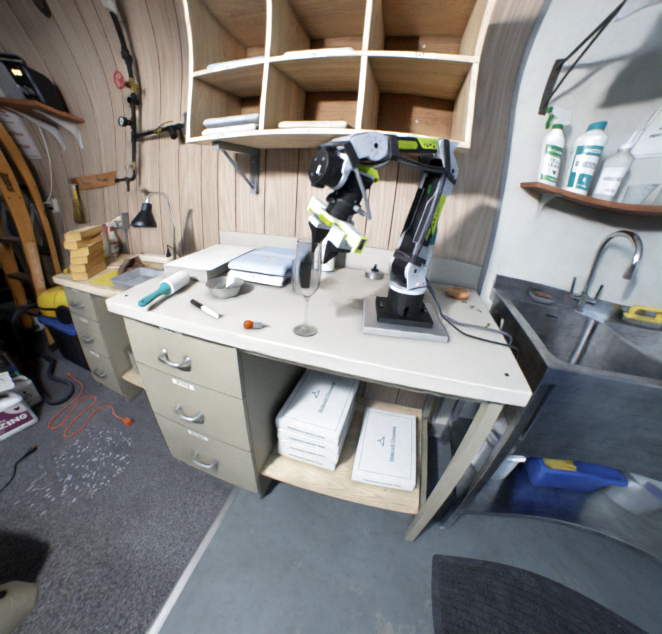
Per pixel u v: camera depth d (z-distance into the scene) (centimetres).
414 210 64.2
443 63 54.6
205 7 65.5
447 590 73.3
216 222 127.9
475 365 58.0
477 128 83.3
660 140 68.5
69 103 119.1
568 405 57.6
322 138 78.0
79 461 101.8
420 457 110.9
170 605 65.2
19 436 107.8
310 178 47.5
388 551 88.5
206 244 134.5
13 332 141.2
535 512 81.8
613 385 51.3
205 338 66.4
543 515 80.4
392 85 77.1
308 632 63.2
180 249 140.2
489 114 79.5
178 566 74.3
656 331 82.0
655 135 68.3
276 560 82.9
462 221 99.8
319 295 87.5
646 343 84.5
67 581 68.8
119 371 136.1
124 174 129.8
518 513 82.4
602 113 69.0
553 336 96.4
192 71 68.3
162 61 97.5
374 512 105.1
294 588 73.8
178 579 70.8
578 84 67.8
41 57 112.7
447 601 70.5
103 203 142.7
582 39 64.6
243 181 115.9
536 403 61.8
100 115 117.2
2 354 117.3
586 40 58.7
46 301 139.9
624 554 85.6
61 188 148.3
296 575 78.3
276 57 61.9
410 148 49.9
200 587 69.9
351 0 60.7
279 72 70.2
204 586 70.3
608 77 66.0
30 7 104.6
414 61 56.5
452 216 100.2
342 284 98.4
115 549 75.2
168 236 138.9
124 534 79.8
